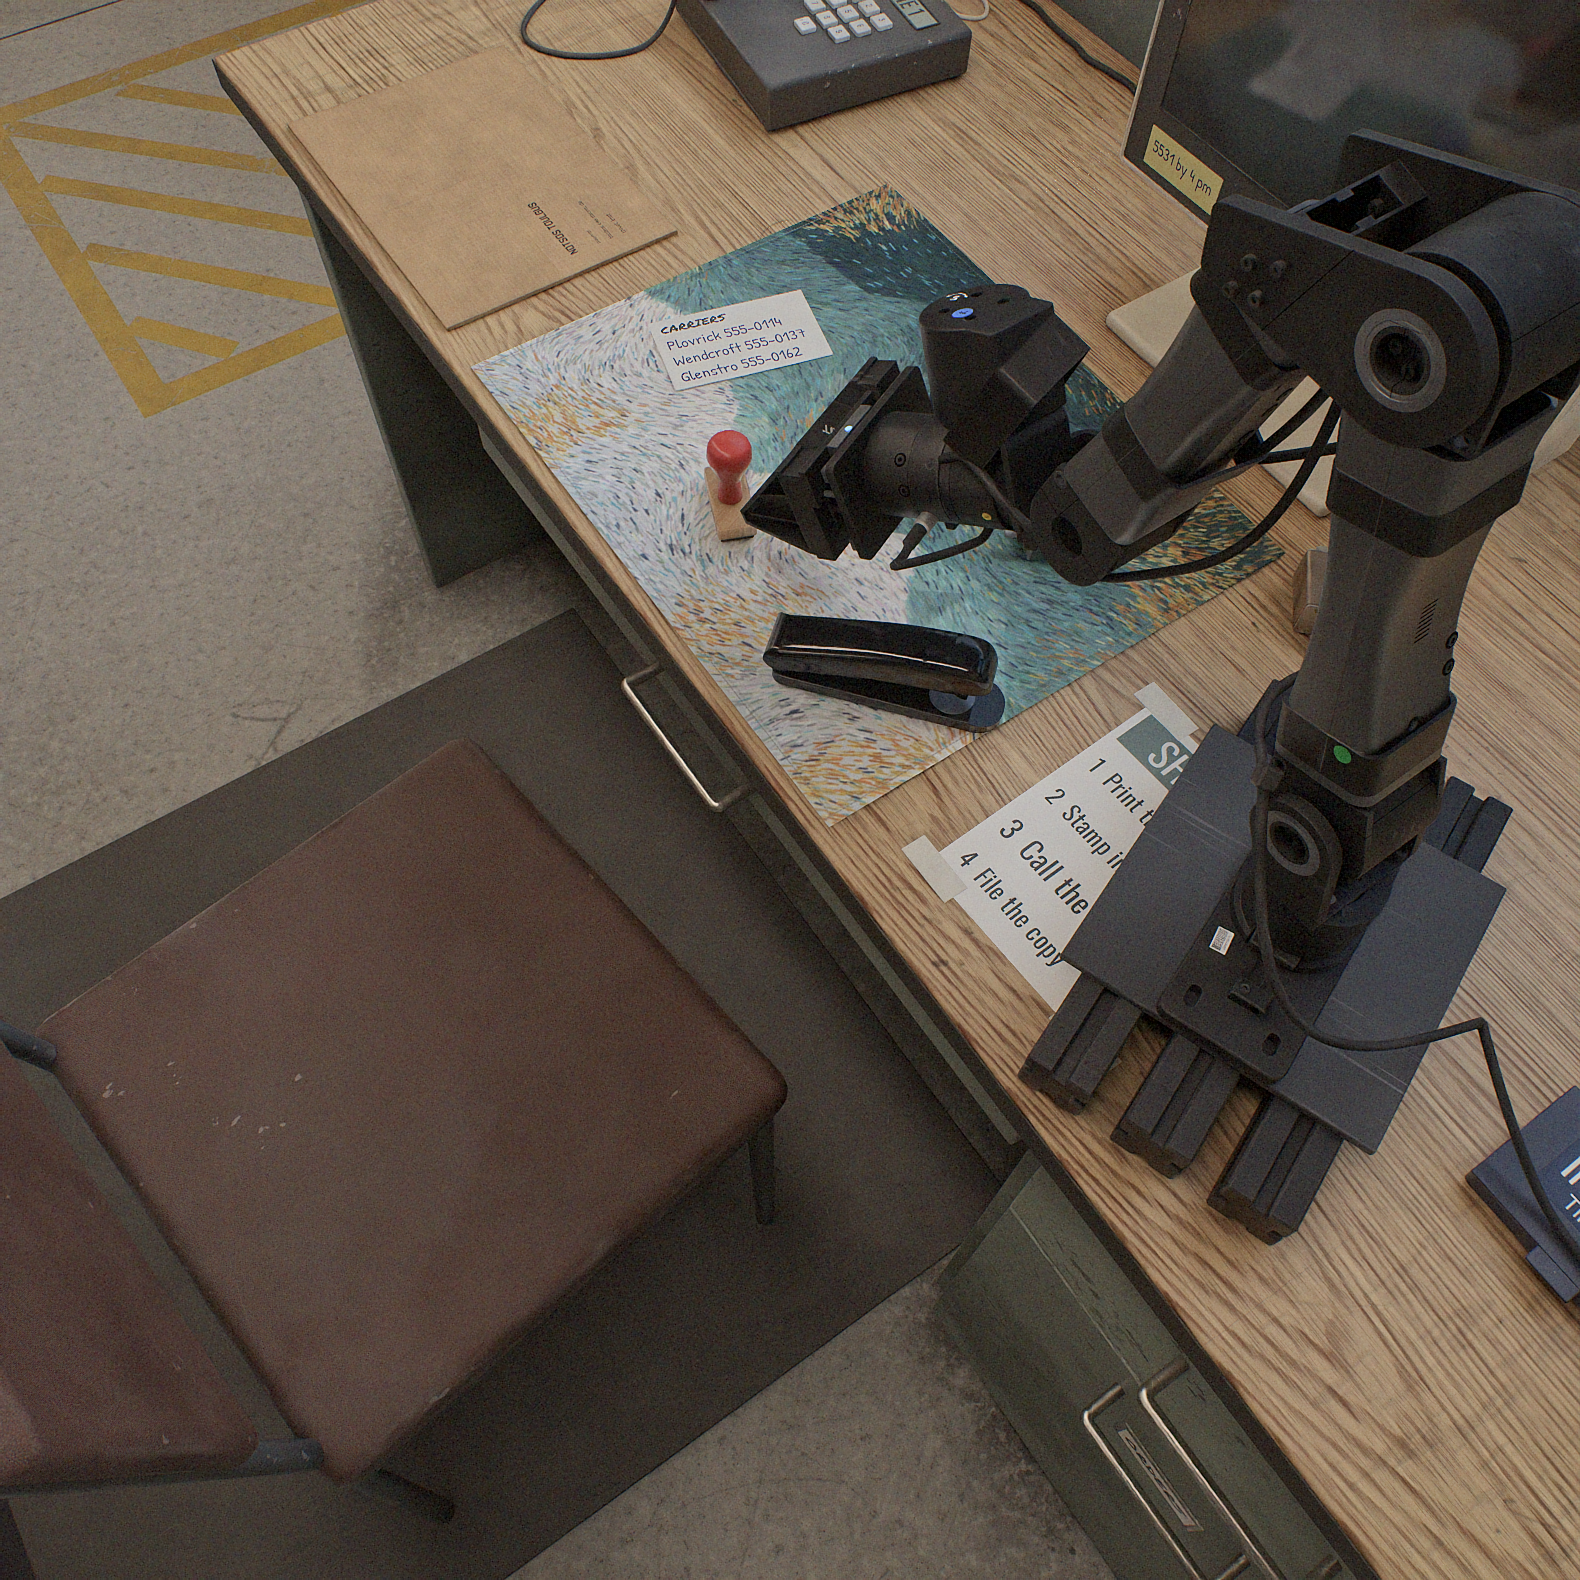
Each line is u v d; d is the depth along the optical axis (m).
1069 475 0.676
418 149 1.147
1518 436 0.493
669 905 1.624
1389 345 0.474
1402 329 0.458
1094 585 0.938
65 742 1.722
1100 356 1.050
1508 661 0.916
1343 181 0.531
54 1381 0.602
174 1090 1.008
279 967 1.057
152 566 1.861
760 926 1.613
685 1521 1.311
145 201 2.225
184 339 2.073
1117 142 1.178
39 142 2.293
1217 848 0.789
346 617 1.826
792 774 0.859
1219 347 0.546
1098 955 0.754
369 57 1.215
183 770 1.705
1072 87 1.215
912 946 0.806
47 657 1.784
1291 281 0.487
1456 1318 0.710
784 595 0.928
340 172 1.130
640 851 1.659
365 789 1.693
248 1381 1.360
